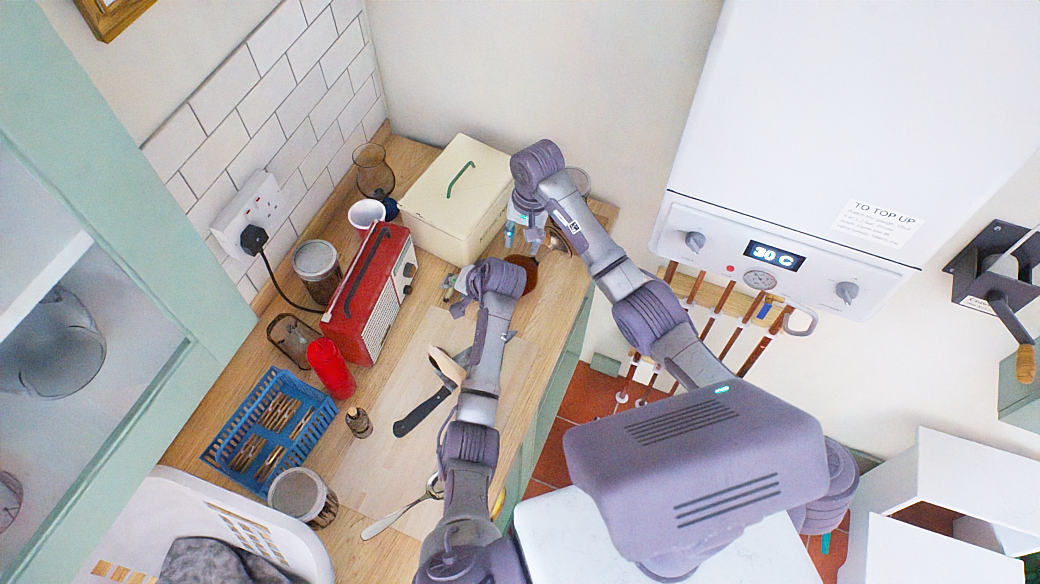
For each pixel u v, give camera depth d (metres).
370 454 1.218
